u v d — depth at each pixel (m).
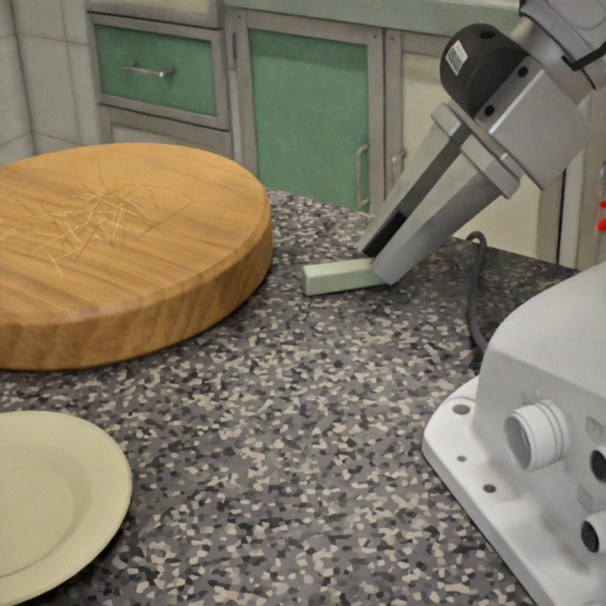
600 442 0.348
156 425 0.477
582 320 0.362
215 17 2.014
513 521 0.392
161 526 0.416
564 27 0.511
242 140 2.106
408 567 0.388
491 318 0.544
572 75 0.520
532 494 0.401
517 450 0.380
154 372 0.517
